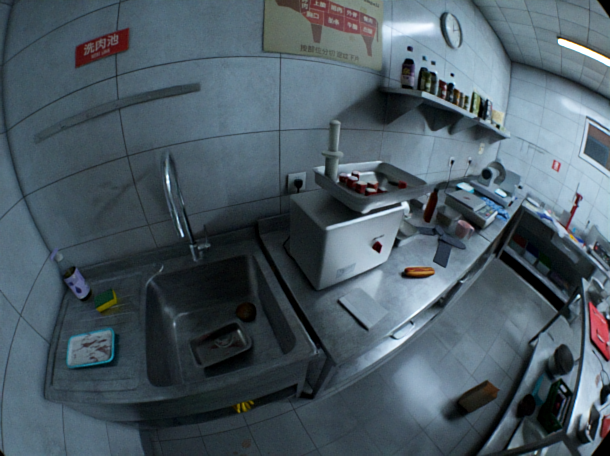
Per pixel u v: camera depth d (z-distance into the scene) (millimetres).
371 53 743
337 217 599
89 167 504
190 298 878
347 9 579
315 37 623
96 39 281
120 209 645
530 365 665
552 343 695
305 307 664
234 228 941
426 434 682
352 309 643
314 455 680
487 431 516
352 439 753
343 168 776
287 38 591
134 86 463
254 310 923
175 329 818
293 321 629
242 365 721
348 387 1055
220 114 664
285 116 775
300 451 703
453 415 733
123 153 559
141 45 393
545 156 1393
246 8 468
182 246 834
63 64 251
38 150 335
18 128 227
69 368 306
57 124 349
